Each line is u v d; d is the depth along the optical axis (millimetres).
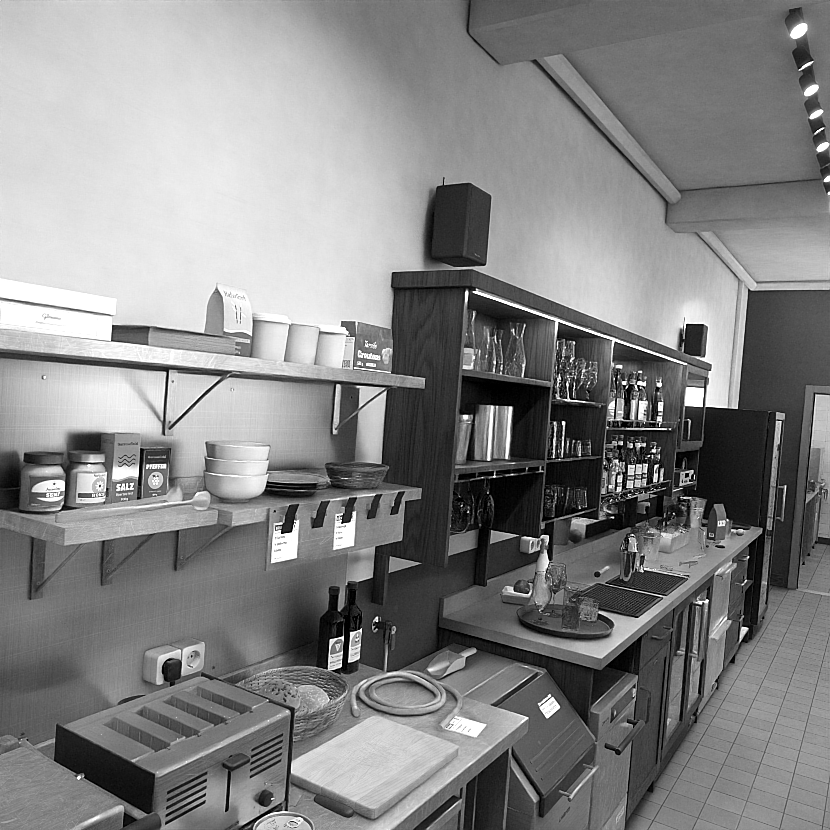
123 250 1505
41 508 1296
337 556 2186
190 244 1646
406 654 2569
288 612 2020
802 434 7646
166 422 1618
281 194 1874
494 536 3092
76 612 1477
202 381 1702
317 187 1987
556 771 2121
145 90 1518
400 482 2298
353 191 2118
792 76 3173
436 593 2714
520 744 2095
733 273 7159
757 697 4587
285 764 1366
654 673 3127
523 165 3044
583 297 3754
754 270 7294
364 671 2140
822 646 5756
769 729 4122
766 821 3168
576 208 3577
